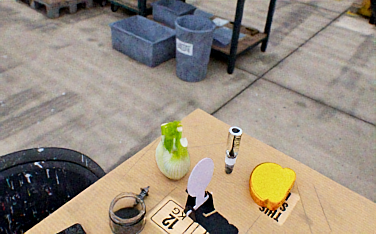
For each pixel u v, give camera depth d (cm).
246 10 475.5
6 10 404.8
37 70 298.0
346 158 235.3
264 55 360.4
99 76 298.2
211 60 340.9
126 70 310.6
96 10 428.7
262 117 267.3
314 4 524.7
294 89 307.0
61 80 287.8
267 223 71.1
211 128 95.7
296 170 84.4
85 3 425.3
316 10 501.0
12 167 125.6
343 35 426.8
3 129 231.2
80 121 245.0
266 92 298.8
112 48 345.0
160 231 67.5
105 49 341.9
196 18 303.2
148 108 264.8
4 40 340.2
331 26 450.1
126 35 322.5
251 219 71.6
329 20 469.2
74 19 399.0
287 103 286.9
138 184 76.9
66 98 266.9
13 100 259.2
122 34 325.6
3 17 387.0
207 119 98.7
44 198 135.3
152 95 280.3
